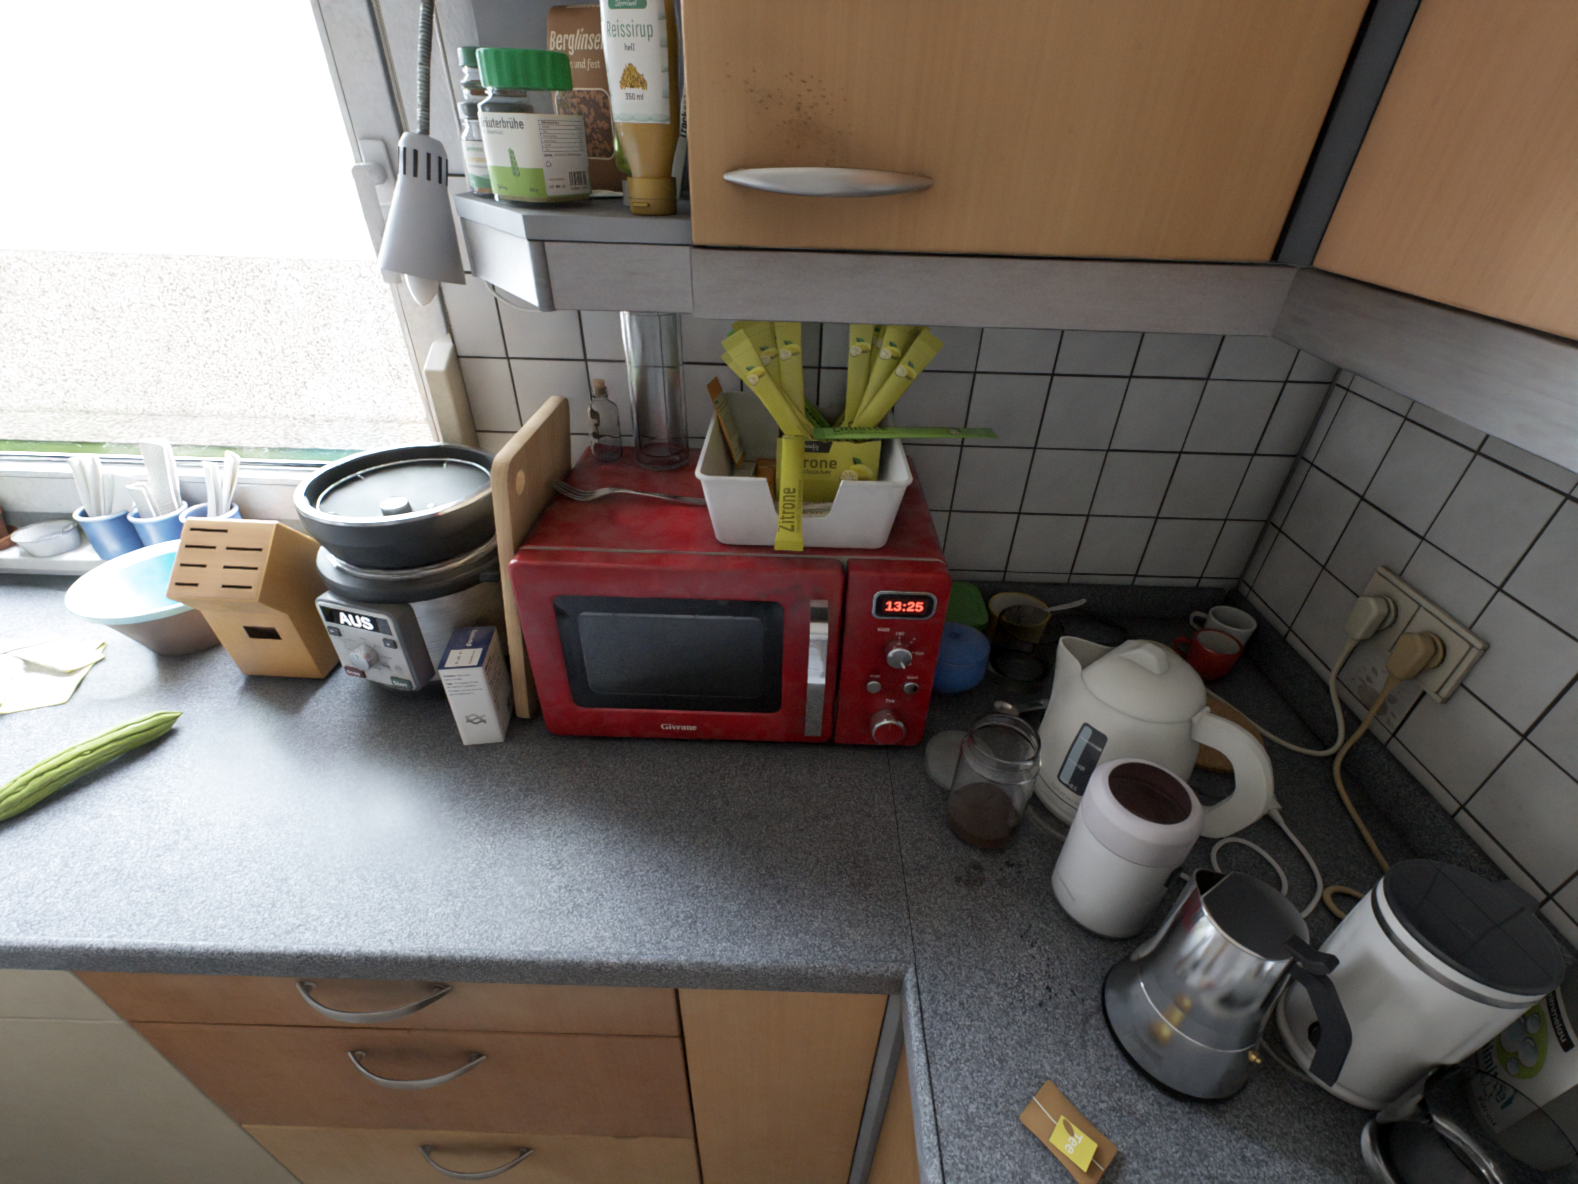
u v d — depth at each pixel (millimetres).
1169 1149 519
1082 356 889
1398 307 451
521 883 685
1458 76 411
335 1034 748
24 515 1134
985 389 916
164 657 952
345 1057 780
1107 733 689
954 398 923
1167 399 920
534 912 661
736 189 515
